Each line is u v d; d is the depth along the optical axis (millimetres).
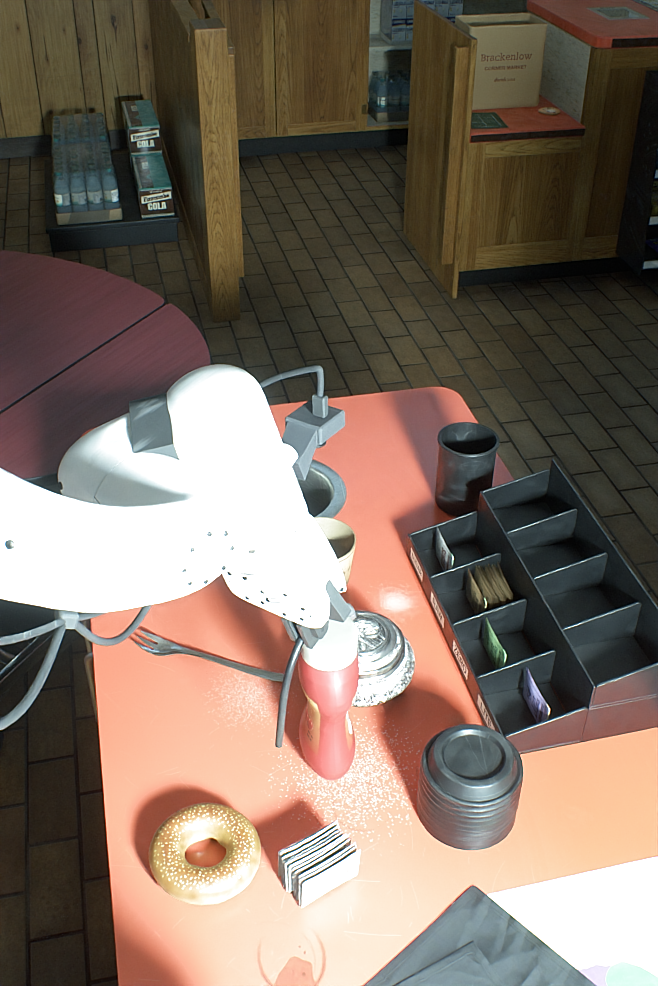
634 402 3300
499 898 942
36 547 588
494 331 3679
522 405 3280
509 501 1322
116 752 1076
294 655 929
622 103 3603
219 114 3289
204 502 649
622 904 937
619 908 934
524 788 1043
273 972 885
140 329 2080
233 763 1066
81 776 2112
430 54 3744
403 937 912
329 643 952
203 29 3128
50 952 1803
